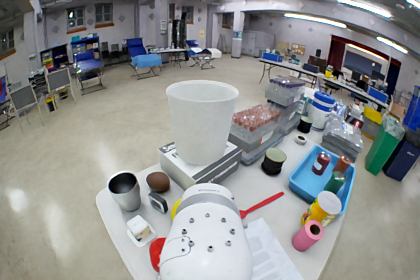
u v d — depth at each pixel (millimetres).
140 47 4802
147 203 439
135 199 391
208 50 5364
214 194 174
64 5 4291
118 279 727
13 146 1668
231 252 99
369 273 584
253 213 425
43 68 2962
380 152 1361
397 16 1828
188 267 88
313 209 346
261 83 4612
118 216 393
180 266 90
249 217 415
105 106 2864
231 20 11618
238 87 4028
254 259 316
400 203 1027
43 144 1786
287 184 512
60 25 4766
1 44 2801
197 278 83
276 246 340
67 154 1659
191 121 371
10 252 526
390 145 1218
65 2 3859
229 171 528
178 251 100
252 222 401
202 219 130
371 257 690
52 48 4481
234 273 86
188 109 354
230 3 8346
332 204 321
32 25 2571
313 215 343
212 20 9984
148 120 2401
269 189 496
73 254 780
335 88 3576
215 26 10351
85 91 3819
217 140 416
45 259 658
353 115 772
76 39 4822
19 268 473
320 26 8712
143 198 452
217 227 121
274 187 503
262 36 10955
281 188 499
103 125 2257
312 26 9187
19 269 466
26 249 639
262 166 561
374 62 6702
